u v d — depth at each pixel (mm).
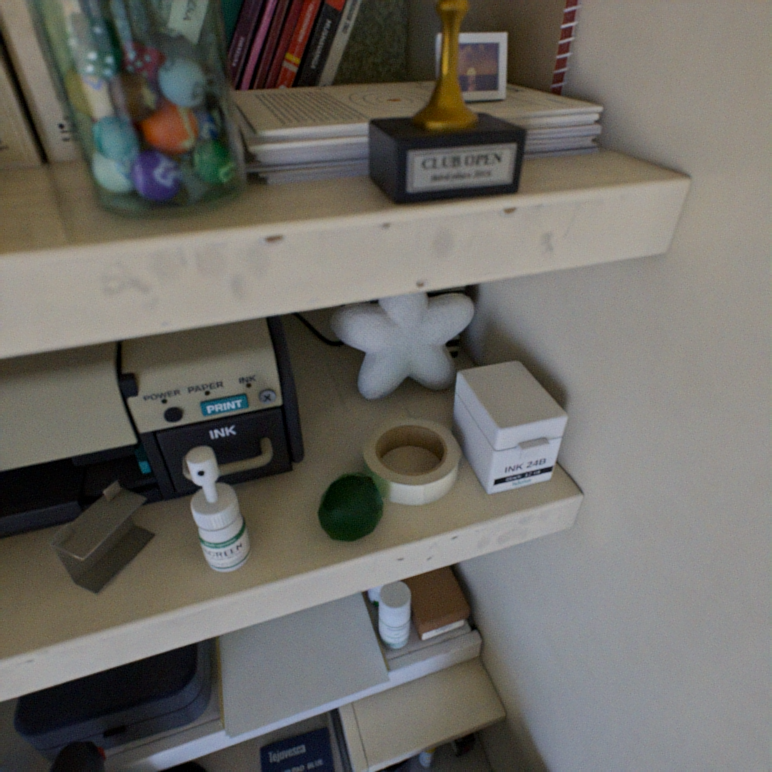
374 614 778
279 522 414
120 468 410
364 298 259
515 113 297
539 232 269
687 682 363
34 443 353
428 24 547
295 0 368
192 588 368
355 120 279
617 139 329
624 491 388
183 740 646
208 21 360
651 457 354
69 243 207
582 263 290
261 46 397
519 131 240
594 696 486
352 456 473
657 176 282
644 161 312
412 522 413
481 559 697
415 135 229
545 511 431
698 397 307
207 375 375
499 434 395
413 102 327
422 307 501
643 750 428
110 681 616
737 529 299
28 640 338
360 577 399
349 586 402
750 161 252
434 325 504
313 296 249
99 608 356
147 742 645
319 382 565
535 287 450
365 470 445
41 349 222
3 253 199
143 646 363
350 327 495
